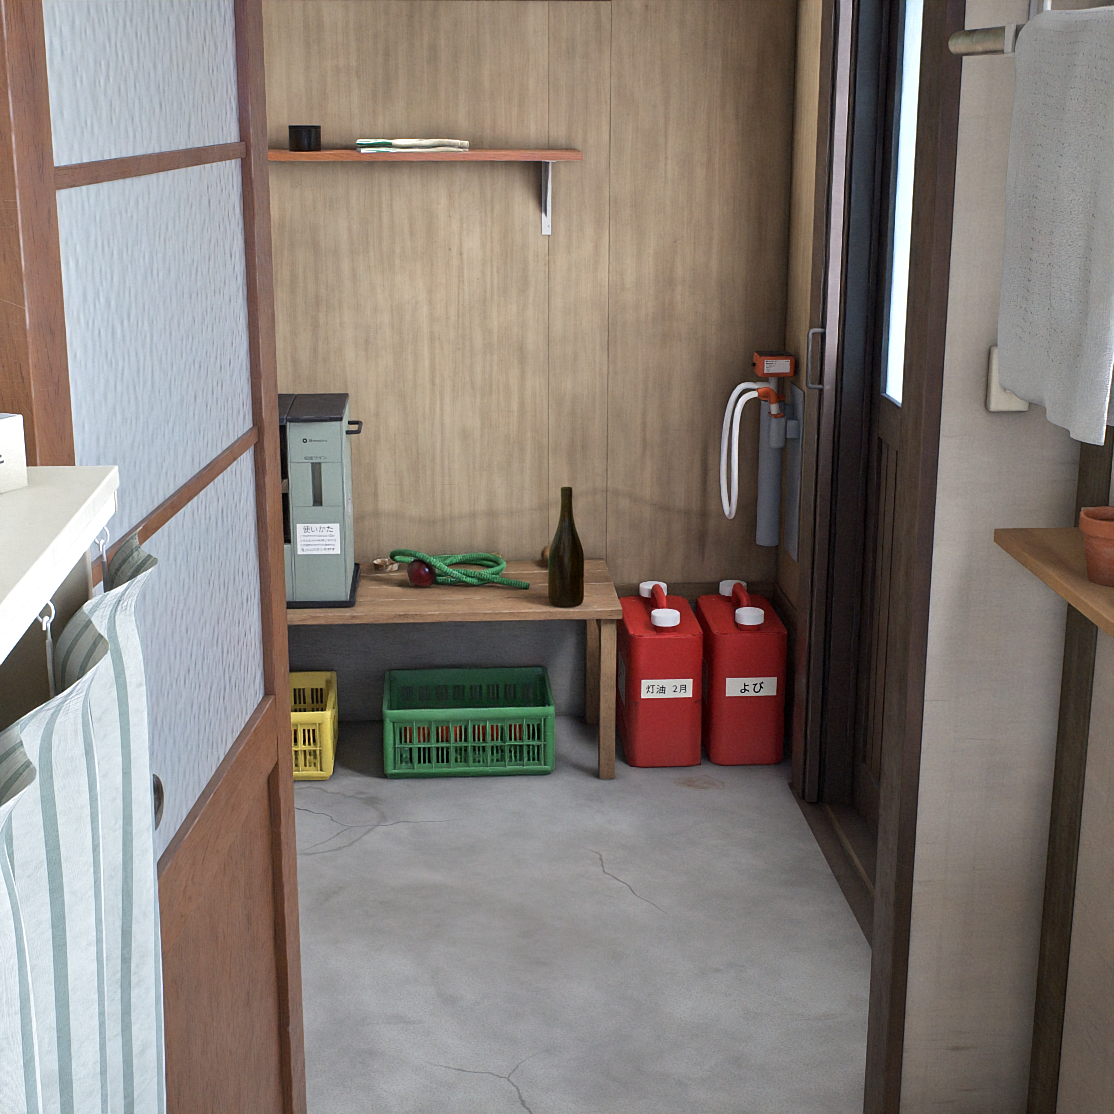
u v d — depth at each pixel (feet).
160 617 5.978
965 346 7.771
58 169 4.810
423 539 14.942
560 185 14.246
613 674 13.808
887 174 12.157
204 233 6.486
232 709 7.044
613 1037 10.235
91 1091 3.566
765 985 10.830
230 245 6.889
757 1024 10.380
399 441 14.706
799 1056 10.039
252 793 7.221
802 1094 9.661
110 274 5.365
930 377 7.783
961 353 7.778
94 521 4.083
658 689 14.093
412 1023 10.383
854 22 12.096
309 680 14.802
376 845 12.812
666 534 15.082
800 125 13.949
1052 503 7.991
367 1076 9.827
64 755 3.362
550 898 11.983
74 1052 3.498
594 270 14.446
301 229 14.193
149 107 5.753
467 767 14.062
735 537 15.133
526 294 14.458
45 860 3.350
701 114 14.178
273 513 7.526
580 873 12.364
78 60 5.036
